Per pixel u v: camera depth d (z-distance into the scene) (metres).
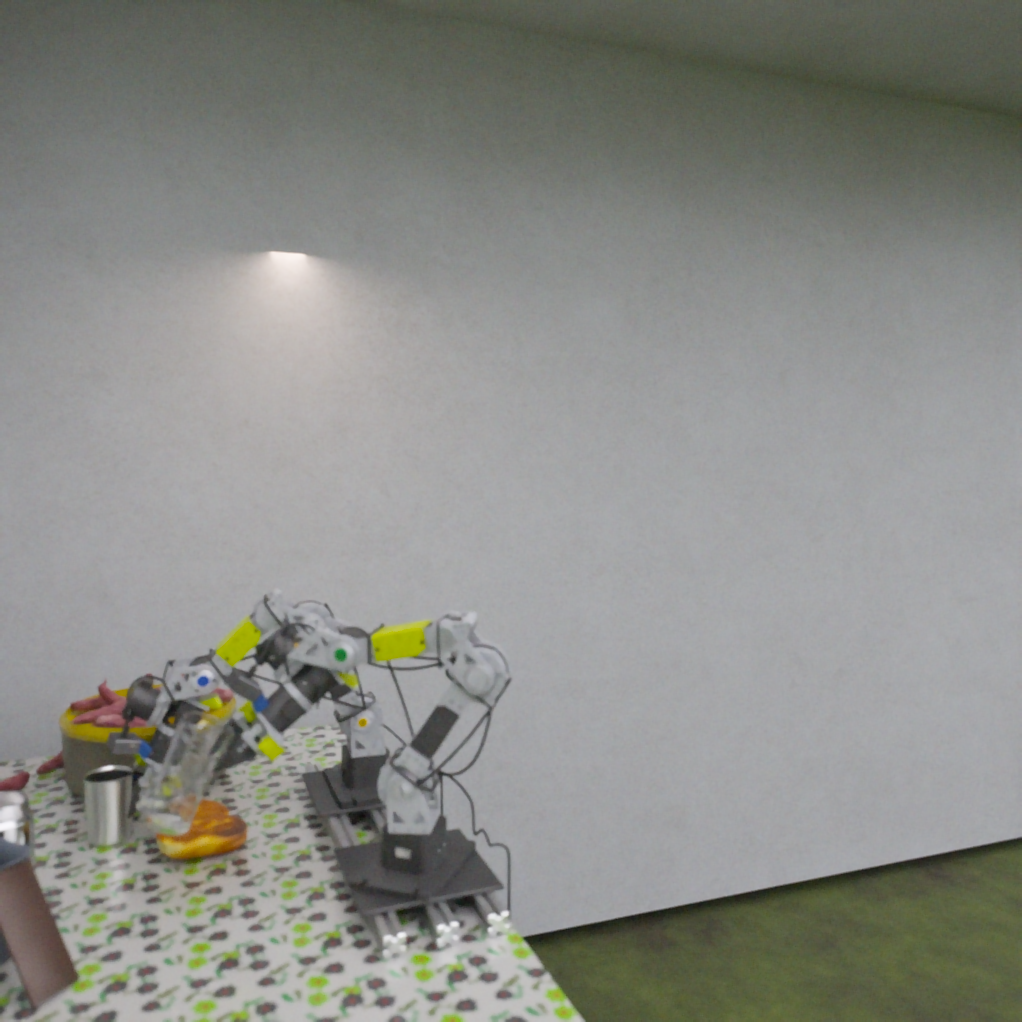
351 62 2.125
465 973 1.096
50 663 1.988
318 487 2.166
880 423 2.742
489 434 2.308
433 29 2.187
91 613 2.010
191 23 1.999
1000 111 2.800
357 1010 1.024
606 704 2.479
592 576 2.438
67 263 1.946
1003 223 2.858
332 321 2.151
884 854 2.865
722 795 2.634
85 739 1.559
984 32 2.272
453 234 2.239
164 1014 1.016
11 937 1.035
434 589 2.285
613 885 2.526
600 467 2.424
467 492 2.298
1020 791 3.056
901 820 2.880
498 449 2.319
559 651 2.418
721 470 2.557
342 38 2.114
